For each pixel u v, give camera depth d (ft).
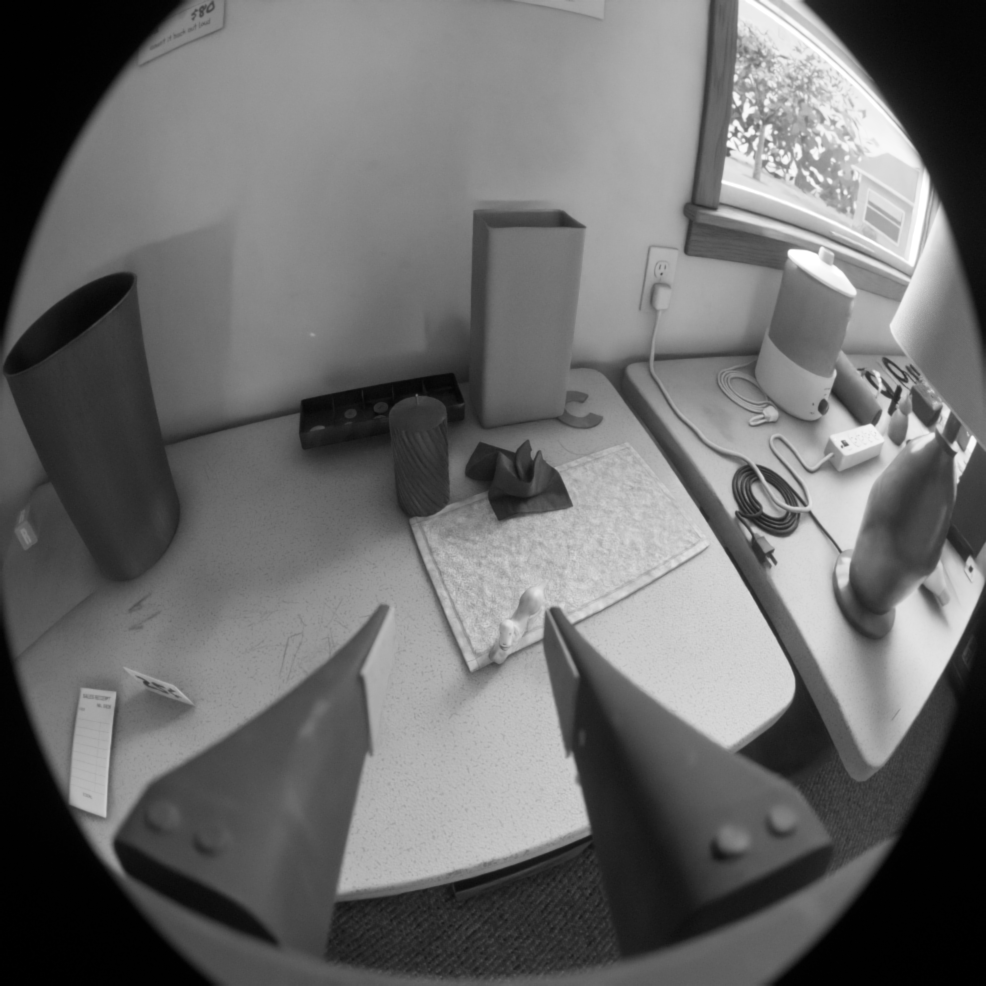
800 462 2.294
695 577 1.758
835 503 2.087
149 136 1.295
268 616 1.540
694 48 1.768
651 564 1.782
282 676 1.393
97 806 0.858
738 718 1.344
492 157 1.975
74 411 1.030
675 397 2.617
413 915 2.603
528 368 2.174
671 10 1.613
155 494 1.531
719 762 0.175
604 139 2.042
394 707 1.372
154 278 1.700
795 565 1.798
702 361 2.958
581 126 1.976
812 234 2.800
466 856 1.074
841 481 2.219
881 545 1.368
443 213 2.077
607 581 1.723
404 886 1.008
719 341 3.070
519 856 1.091
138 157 1.324
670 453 2.417
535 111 1.881
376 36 1.465
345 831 0.210
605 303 2.636
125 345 1.163
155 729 1.154
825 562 1.807
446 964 2.343
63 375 0.940
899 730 1.169
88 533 1.317
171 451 2.098
